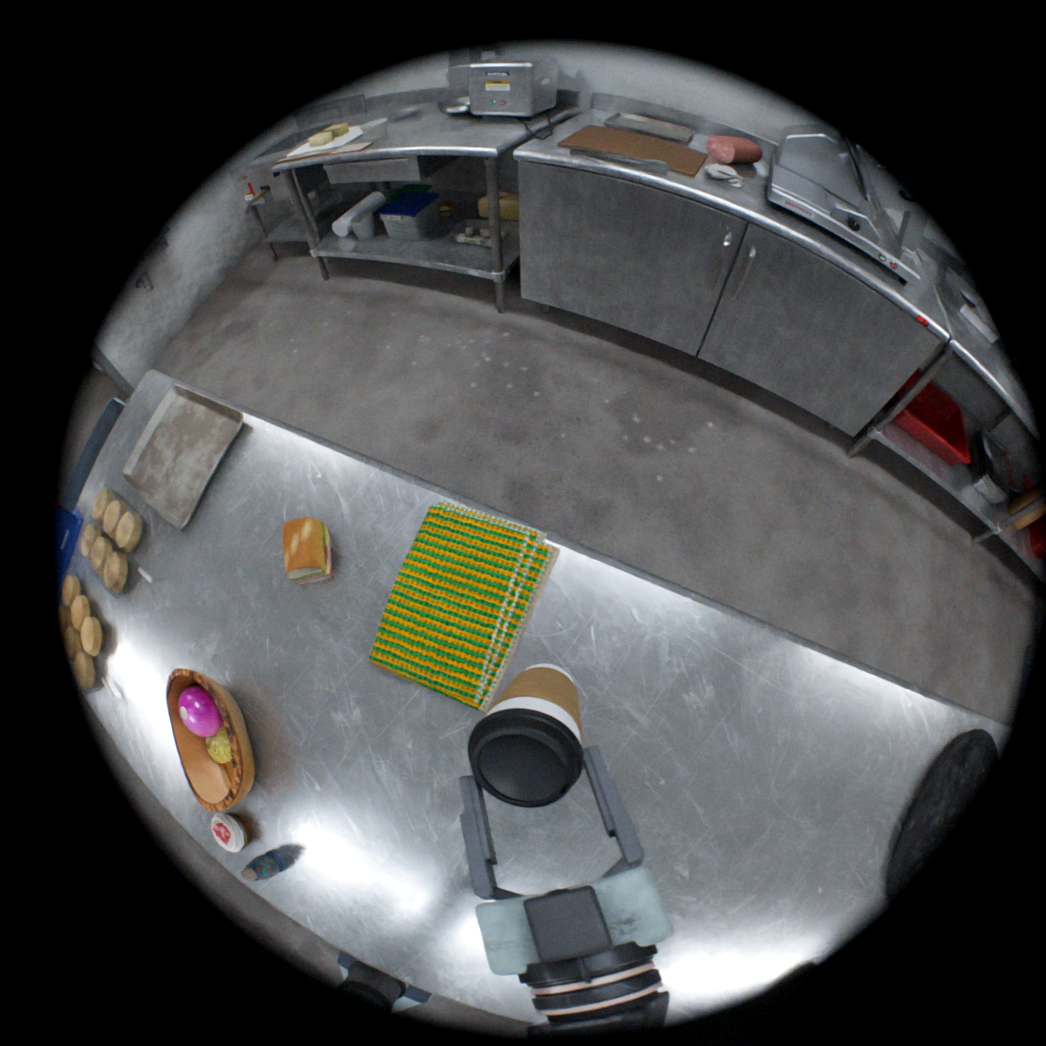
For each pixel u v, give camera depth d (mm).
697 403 1754
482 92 1021
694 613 586
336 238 1795
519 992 389
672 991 384
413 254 1708
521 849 481
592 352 1821
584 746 529
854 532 1596
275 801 477
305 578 560
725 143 999
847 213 814
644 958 132
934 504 1663
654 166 952
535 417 1707
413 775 509
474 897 452
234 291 2047
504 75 923
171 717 434
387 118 1267
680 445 1686
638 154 1017
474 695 531
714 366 1826
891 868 420
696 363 1826
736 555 1552
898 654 1430
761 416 1751
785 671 560
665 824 494
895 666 1414
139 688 504
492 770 234
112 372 1516
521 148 1031
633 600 590
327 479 635
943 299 946
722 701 548
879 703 540
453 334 1844
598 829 492
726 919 435
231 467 642
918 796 464
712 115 1087
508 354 1807
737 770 517
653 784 513
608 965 125
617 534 1566
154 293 1566
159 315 1712
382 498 627
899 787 488
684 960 410
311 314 1916
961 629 1457
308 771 499
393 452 1649
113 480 634
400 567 596
